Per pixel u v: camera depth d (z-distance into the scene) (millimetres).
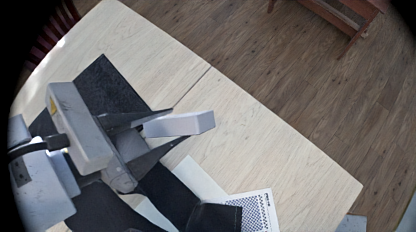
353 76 1384
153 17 1534
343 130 1298
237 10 1528
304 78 1385
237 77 1396
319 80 1380
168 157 554
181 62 618
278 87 1373
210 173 542
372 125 1301
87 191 533
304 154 548
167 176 535
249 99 587
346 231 683
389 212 1172
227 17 1514
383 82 1372
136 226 511
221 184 536
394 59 1417
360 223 687
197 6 1547
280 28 1482
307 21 1496
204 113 308
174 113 582
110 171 221
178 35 1485
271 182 534
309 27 1482
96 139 155
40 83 622
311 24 1489
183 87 599
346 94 1354
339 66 1403
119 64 624
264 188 531
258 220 513
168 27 1506
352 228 684
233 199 526
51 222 169
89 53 639
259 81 1386
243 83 1385
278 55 1429
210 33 1482
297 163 543
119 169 226
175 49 630
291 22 1494
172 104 588
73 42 654
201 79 604
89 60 632
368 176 1228
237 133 565
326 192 525
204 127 306
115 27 659
